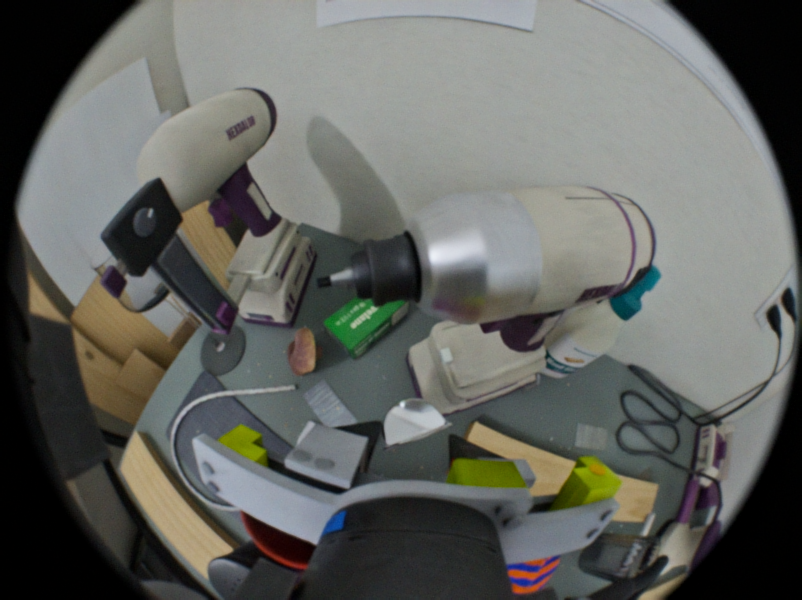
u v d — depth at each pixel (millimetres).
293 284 284
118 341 278
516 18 80
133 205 74
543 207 68
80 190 110
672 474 144
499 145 183
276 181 367
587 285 74
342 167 287
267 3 99
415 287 74
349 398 249
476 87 149
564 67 98
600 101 102
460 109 172
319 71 182
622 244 70
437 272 67
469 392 176
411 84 169
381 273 70
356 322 264
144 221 83
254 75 200
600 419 230
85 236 154
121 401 265
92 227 166
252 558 73
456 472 60
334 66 174
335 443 77
